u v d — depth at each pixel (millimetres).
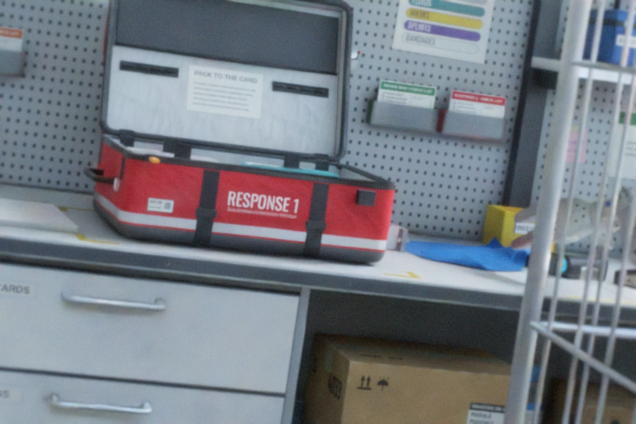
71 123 3674
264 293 3083
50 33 3640
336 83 3550
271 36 3517
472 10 3833
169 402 3072
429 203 3872
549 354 3923
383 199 3174
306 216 3136
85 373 3031
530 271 2027
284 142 3494
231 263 3027
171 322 3053
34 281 2991
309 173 3135
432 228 3881
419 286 3108
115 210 3106
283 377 3112
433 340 3858
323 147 3518
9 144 3651
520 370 2035
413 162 3851
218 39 3482
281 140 3493
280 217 3127
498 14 3850
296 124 3509
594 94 3925
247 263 3034
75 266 3023
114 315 3029
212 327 3071
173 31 3456
